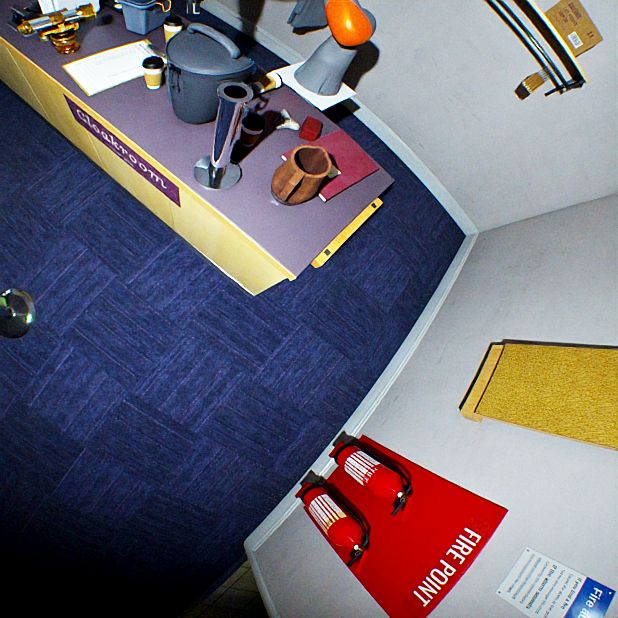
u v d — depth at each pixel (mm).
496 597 450
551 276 1311
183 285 1396
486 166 1751
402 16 1013
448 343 1662
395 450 1319
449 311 1899
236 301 1521
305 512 1353
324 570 930
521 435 874
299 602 821
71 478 1016
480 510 746
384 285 1979
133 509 1146
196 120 577
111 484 1117
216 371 1450
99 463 1108
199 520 1307
